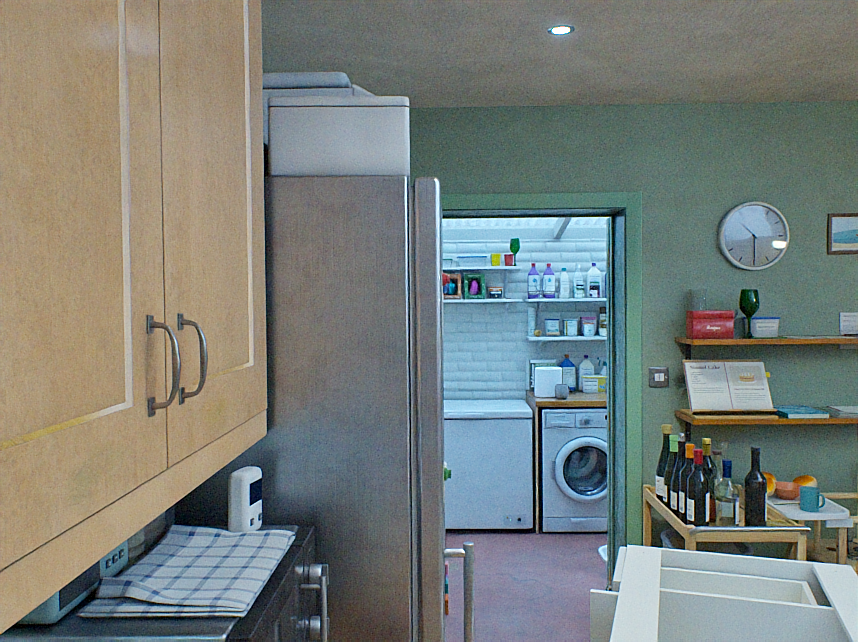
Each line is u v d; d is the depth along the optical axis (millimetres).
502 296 5542
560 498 4962
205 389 1043
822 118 3217
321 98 1437
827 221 3225
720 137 3229
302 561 1271
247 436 1269
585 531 4967
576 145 3245
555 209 3255
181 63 959
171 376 915
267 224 1425
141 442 824
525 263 5533
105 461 738
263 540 1264
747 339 3008
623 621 1740
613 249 3454
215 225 1117
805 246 3233
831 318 3239
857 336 3129
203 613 986
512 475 4960
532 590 4020
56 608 963
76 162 699
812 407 3251
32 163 625
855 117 3213
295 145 1438
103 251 752
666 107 3231
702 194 3238
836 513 2757
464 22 2255
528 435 4950
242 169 1267
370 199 1419
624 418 3279
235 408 1189
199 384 944
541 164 3251
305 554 1298
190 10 1016
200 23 1057
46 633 947
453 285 5441
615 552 3480
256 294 1325
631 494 3270
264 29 2298
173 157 928
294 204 1422
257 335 1330
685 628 1944
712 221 3240
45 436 629
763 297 3244
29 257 619
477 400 5430
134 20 815
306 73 1755
